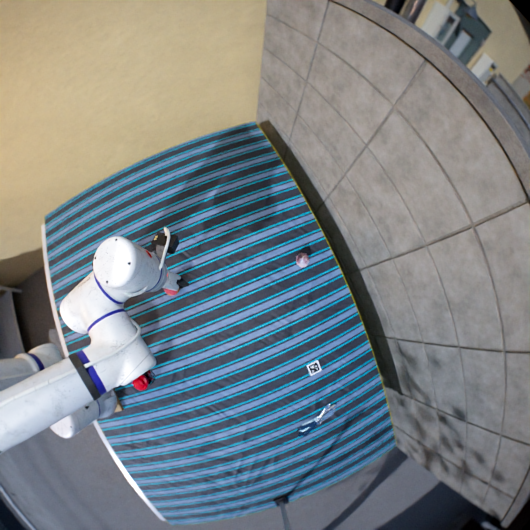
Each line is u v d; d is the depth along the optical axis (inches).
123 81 28.19
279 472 27.95
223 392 30.82
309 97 28.58
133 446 28.63
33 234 51.23
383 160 22.71
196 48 27.56
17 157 27.58
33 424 7.89
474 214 13.28
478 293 15.18
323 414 29.96
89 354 13.09
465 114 9.12
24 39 8.78
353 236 37.55
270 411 30.23
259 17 23.35
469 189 12.80
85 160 41.29
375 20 9.49
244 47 30.29
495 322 12.99
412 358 30.70
